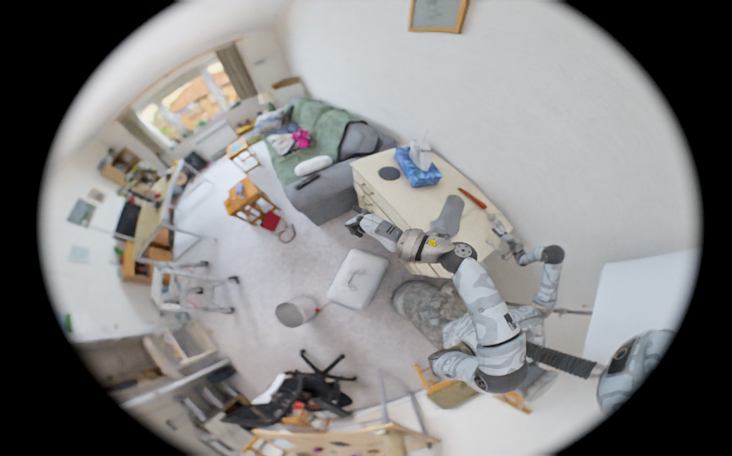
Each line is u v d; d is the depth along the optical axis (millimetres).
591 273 193
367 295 889
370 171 642
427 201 582
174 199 1527
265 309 1054
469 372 98
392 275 1216
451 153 640
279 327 991
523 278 600
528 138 279
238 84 969
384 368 846
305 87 1313
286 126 1289
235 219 1417
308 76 1017
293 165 1107
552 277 212
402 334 1001
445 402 343
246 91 1196
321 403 277
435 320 676
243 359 755
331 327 1025
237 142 1363
